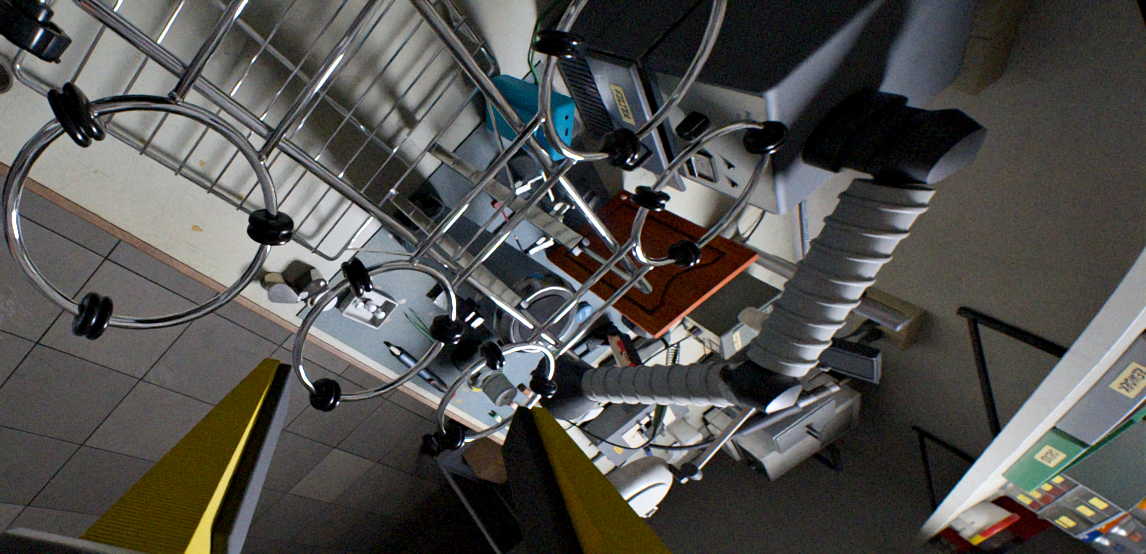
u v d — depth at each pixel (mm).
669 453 1584
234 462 54
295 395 1977
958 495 891
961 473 1459
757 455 1402
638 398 608
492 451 2373
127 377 1617
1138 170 537
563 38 191
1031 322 815
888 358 1214
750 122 272
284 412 76
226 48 452
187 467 50
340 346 740
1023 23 512
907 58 417
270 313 653
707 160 505
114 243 1340
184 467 50
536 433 68
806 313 453
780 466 1506
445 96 564
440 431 342
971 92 564
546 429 67
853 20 368
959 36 425
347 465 2424
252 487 57
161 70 443
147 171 490
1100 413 533
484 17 527
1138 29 443
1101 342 416
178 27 429
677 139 518
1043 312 783
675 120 494
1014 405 1023
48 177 459
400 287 712
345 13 473
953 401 1170
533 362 971
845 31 371
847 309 445
